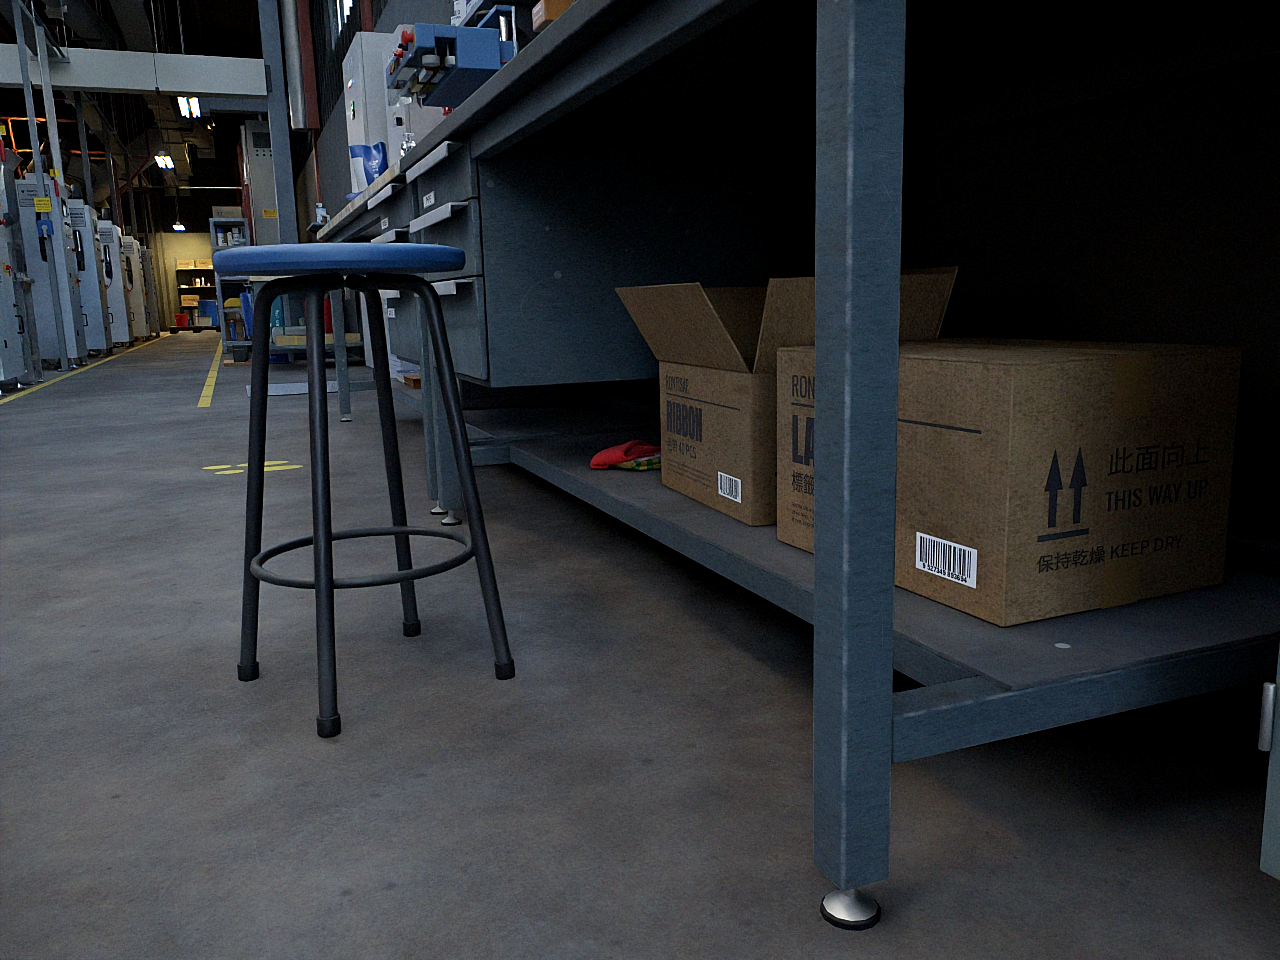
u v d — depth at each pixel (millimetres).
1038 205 1477
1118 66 1213
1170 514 1007
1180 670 873
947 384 975
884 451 720
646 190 1808
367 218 2959
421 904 832
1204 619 951
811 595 1084
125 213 24466
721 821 949
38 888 874
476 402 2993
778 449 1274
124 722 1220
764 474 1372
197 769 1089
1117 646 886
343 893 851
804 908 812
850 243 683
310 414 1145
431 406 2315
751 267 1910
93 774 1085
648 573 1809
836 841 771
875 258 692
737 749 1098
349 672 1363
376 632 1526
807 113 1577
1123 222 1341
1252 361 1190
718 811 967
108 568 1957
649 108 1496
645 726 1164
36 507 2600
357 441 3691
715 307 1738
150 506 2569
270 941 790
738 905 818
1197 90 1225
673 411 1629
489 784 1035
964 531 974
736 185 1871
